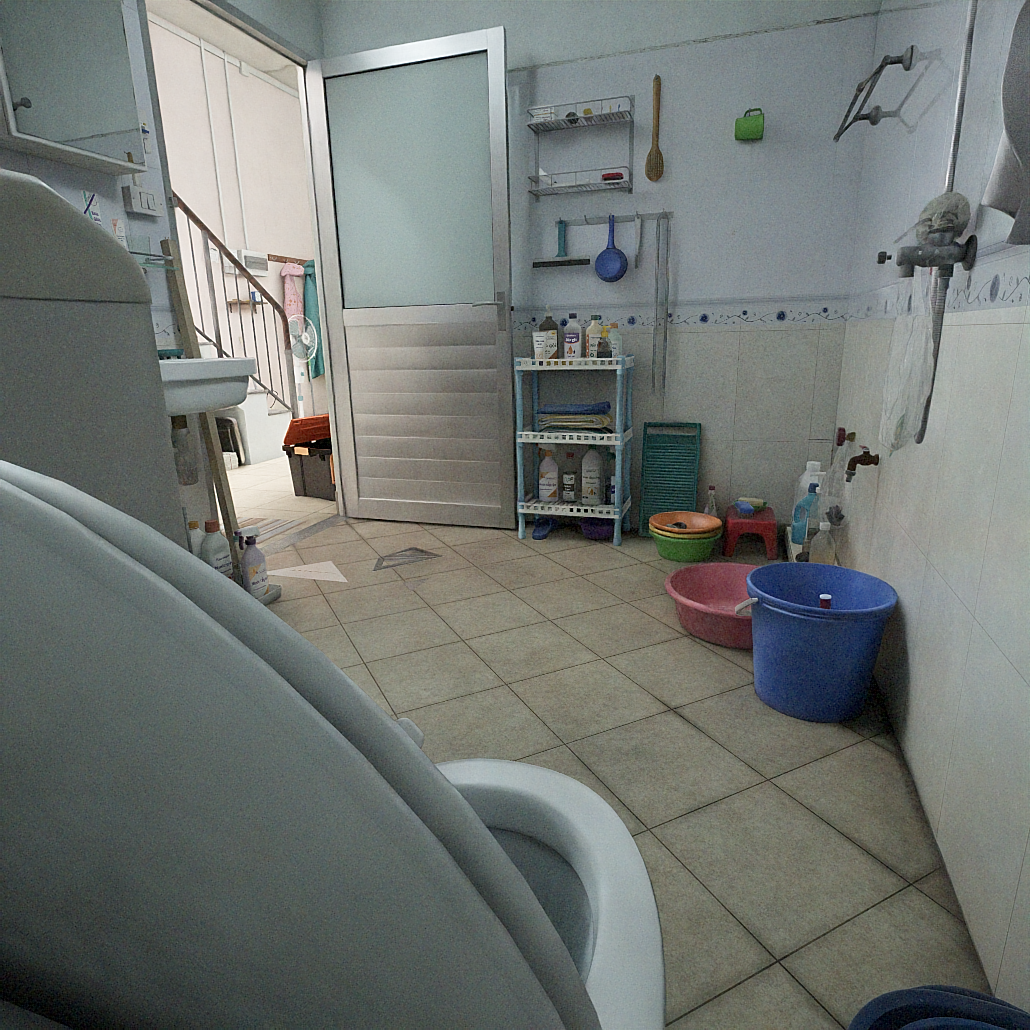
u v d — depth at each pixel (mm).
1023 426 927
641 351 2898
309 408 7054
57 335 539
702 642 1963
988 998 599
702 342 2809
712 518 2744
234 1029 209
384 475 3295
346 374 3209
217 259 5705
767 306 2696
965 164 1258
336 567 2691
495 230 2808
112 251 579
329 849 153
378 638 2040
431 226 2907
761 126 2475
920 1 1712
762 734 1507
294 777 149
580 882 698
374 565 2704
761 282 2681
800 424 2767
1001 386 1015
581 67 2693
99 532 164
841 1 2383
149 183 2179
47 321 530
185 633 145
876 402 1936
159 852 168
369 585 2484
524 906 191
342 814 151
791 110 2502
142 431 621
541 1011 180
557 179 2830
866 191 2344
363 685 1764
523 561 2709
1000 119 1092
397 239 2971
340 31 2977
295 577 2588
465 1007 169
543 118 2701
